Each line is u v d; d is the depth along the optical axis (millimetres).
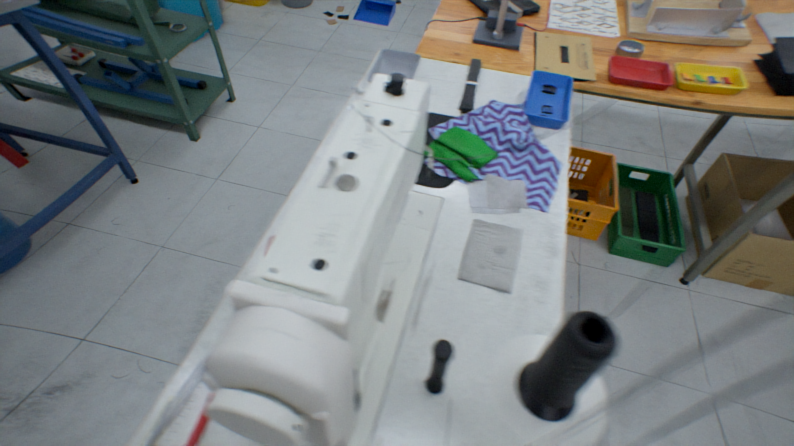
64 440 1300
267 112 2312
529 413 474
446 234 837
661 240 1832
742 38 1309
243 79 2499
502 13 1252
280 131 2216
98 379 1401
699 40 1325
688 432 1362
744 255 1599
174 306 1567
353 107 621
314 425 445
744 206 1892
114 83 2057
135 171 1994
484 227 848
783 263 1582
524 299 751
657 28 1341
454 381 656
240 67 2577
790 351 1554
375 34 2892
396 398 637
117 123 2205
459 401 637
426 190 912
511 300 748
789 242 1519
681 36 1327
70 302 1568
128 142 2118
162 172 1997
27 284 1612
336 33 2881
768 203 1358
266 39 2796
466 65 1234
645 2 1431
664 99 1165
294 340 405
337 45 2783
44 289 1600
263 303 425
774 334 1589
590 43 1311
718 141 2276
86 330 1503
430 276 774
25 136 1886
